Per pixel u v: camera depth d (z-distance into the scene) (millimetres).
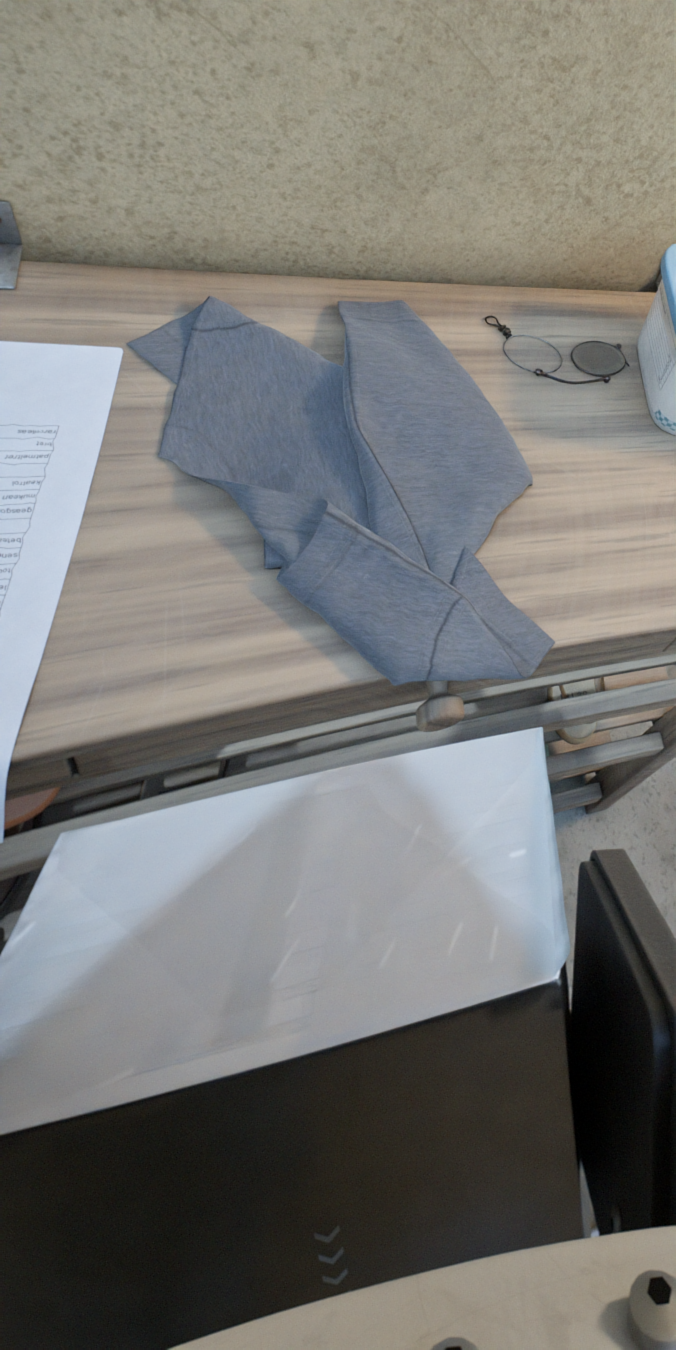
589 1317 64
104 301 560
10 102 493
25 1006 105
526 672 487
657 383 635
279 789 124
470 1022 99
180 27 477
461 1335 62
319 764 668
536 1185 111
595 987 123
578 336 683
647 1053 102
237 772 840
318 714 533
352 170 577
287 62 505
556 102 573
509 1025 101
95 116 508
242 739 534
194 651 445
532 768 123
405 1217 108
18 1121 97
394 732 901
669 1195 99
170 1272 105
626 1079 108
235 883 113
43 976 108
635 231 700
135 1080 98
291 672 452
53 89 491
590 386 652
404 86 535
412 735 700
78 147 521
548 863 111
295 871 114
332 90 526
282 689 446
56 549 457
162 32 478
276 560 477
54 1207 100
